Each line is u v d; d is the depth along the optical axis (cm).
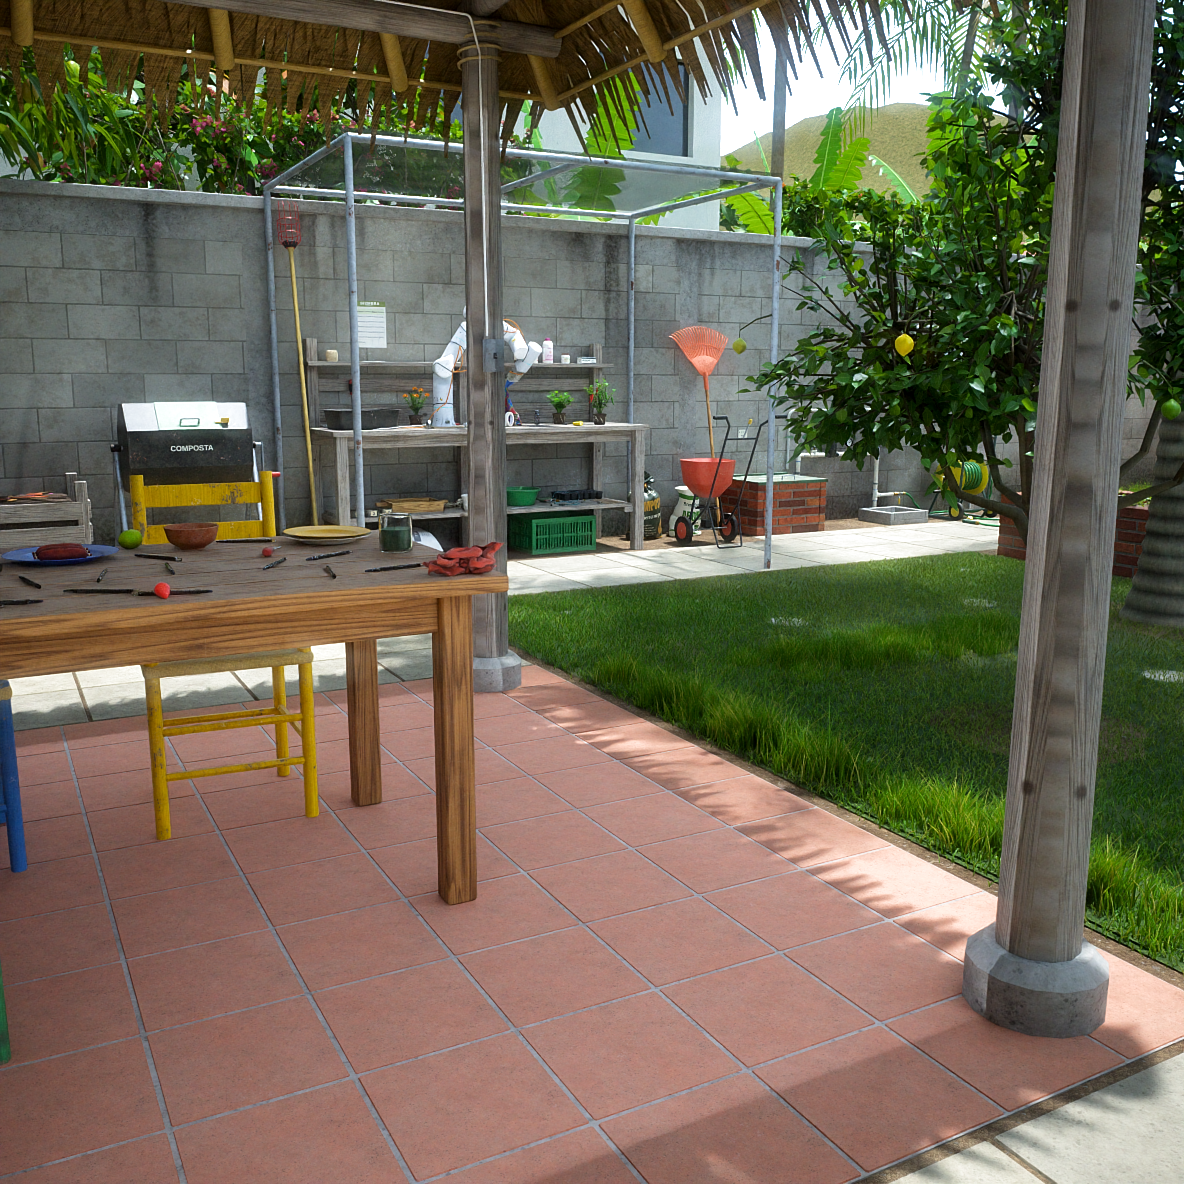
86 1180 165.8
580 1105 184.2
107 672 455.2
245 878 268.0
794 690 426.0
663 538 844.8
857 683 441.0
